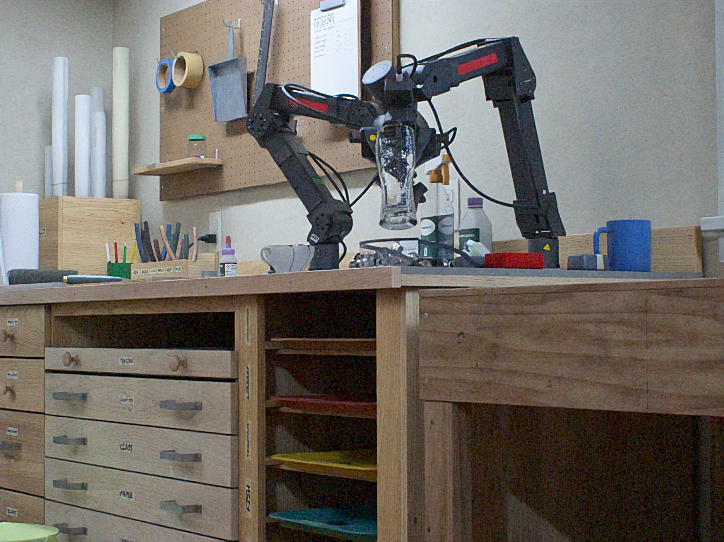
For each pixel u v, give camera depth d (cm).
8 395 385.8
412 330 249.1
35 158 485.5
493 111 337.9
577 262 271.9
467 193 345.0
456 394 230.5
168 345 384.9
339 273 257.5
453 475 232.0
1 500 388.5
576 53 315.9
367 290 276.6
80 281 361.0
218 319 393.1
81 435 348.4
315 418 302.1
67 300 350.7
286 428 298.3
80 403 349.2
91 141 473.8
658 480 278.8
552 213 298.1
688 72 289.8
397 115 268.5
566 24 318.6
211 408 298.1
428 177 357.3
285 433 298.2
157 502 316.4
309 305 302.3
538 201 293.8
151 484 318.8
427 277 249.0
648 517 277.1
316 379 302.6
